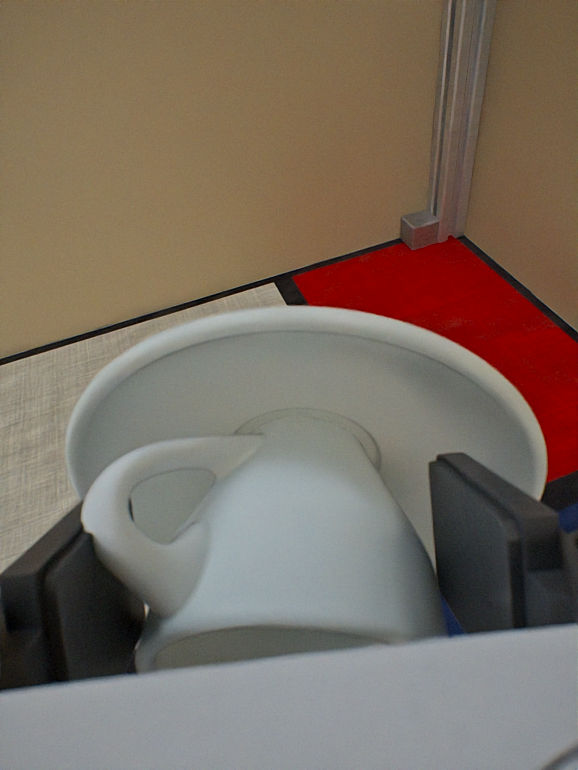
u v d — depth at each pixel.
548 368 0.397
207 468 0.115
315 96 0.418
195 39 0.364
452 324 0.443
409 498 0.151
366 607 0.084
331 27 0.389
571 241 0.395
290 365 0.118
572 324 0.423
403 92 0.441
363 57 0.411
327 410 0.127
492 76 0.419
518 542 0.073
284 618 0.081
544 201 0.409
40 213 0.406
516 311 0.445
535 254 0.439
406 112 0.454
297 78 0.404
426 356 0.101
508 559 0.073
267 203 0.467
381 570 0.090
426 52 0.425
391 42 0.410
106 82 0.363
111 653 0.089
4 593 0.069
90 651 0.080
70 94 0.361
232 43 0.374
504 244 0.475
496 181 0.457
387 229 0.532
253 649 0.129
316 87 0.414
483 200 0.483
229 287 0.513
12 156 0.374
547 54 0.361
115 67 0.359
